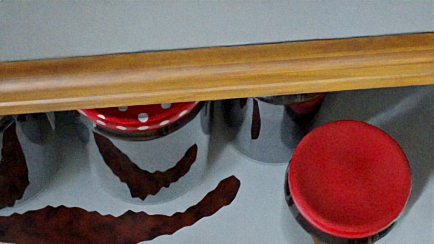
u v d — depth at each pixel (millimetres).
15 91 267
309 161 505
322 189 498
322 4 277
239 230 564
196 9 276
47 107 280
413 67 275
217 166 582
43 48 270
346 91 607
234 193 574
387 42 271
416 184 579
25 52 269
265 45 271
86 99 277
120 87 270
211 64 268
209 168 582
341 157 506
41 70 266
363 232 487
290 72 271
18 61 268
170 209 570
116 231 562
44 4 276
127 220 565
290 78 274
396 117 599
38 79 265
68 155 584
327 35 273
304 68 270
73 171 580
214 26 274
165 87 273
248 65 268
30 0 277
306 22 275
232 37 272
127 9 276
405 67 274
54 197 572
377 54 270
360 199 496
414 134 594
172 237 562
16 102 276
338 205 494
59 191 574
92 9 276
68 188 575
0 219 565
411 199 575
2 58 268
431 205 573
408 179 499
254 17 275
